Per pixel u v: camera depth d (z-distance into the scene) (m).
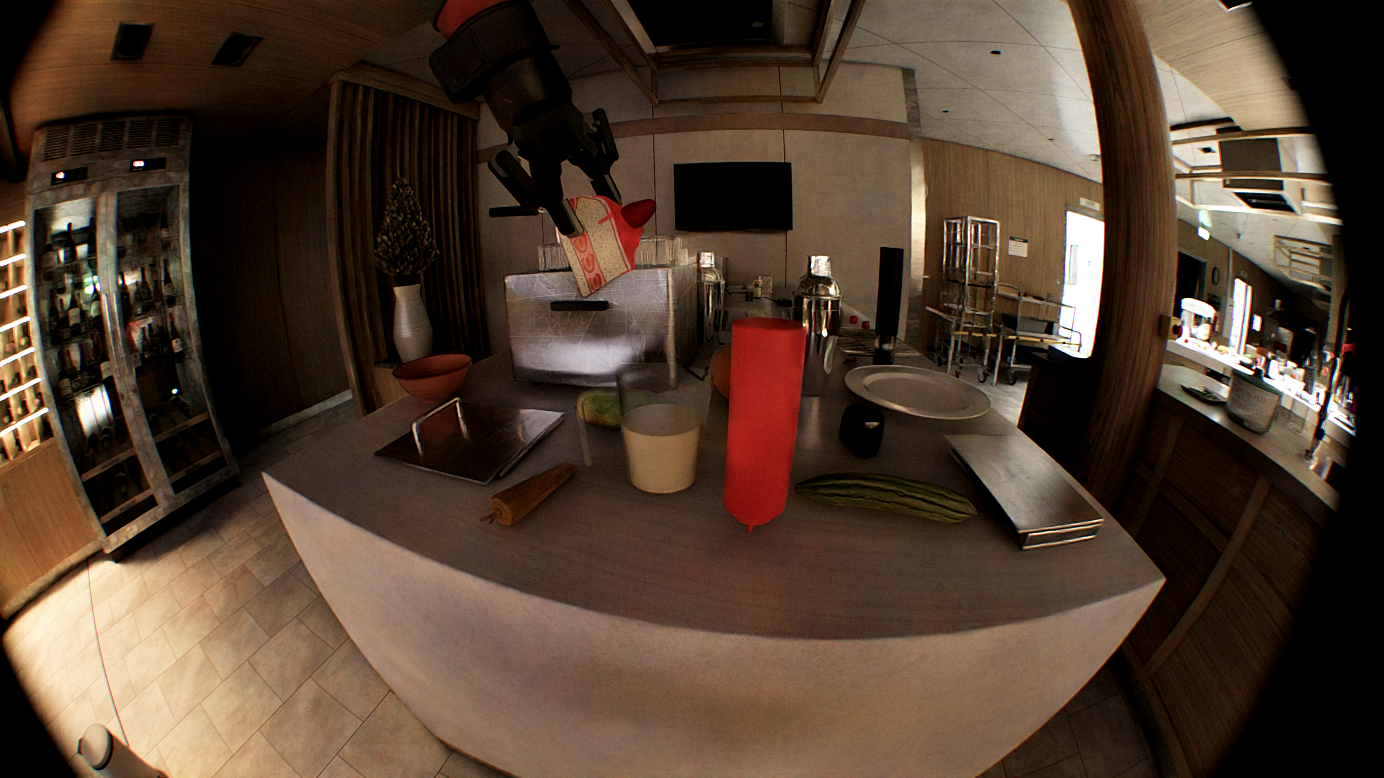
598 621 0.256
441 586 0.303
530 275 0.663
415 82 1.994
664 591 0.275
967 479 0.367
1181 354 1.078
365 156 1.810
